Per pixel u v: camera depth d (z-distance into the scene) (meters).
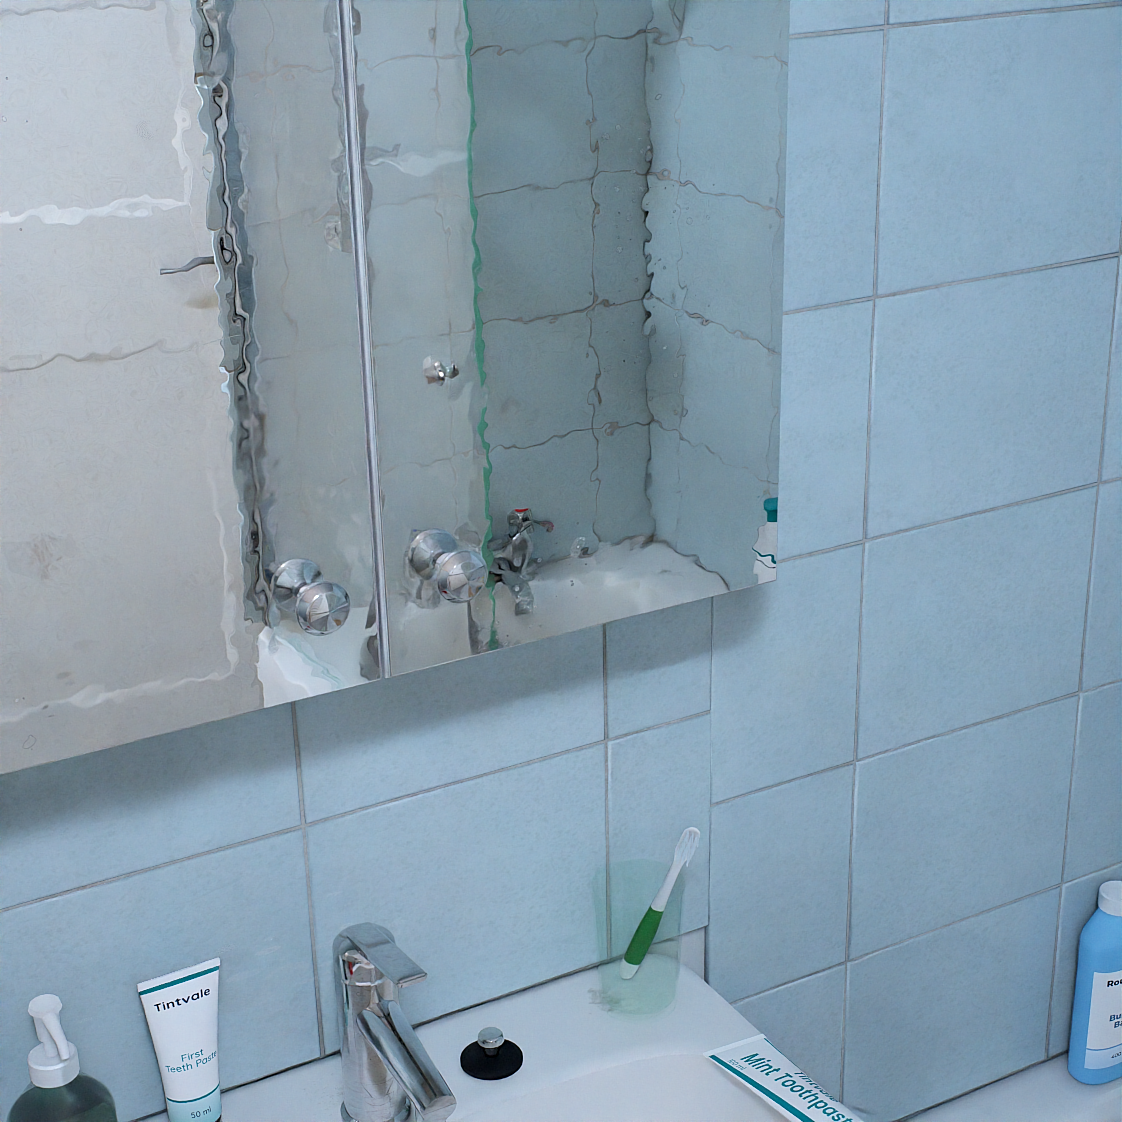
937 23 1.434
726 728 1.561
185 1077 1.348
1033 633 1.700
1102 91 1.531
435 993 1.505
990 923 1.802
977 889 1.777
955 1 1.433
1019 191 1.524
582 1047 1.481
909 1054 1.808
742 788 1.592
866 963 1.736
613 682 1.489
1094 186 1.561
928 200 1.483
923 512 1.588
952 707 1.681
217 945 1.392
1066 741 1.769
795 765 1.612
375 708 1.391
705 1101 1.484
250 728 1.346
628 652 1.486
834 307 1.474
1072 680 1.746
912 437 1.555
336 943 1.354
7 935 1.307
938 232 1.498
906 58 1.429
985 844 1.761
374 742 1.400
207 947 1.389
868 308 1.489
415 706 1.407
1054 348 1.598
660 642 1.498
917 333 1.522
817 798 1.638
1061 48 1.497
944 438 1.572
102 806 1.310
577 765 1.499
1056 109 1.515
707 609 1.510
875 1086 1.799
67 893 1.321
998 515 1.631
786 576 1.539
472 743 1.443
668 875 1.460
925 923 1.757
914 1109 1.838
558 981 1.562
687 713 1.536
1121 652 1.765
